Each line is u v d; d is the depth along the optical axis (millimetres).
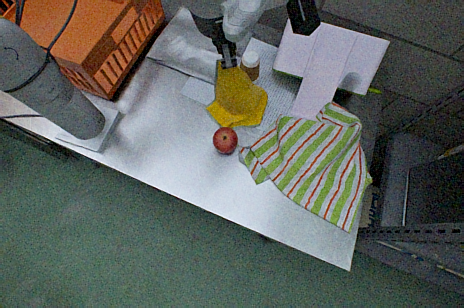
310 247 539
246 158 604
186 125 634
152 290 1255
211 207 561
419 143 942
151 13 681
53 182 1431
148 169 585
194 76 679
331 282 1313
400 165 903
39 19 724
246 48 740
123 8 565
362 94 610
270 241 1376
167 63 688
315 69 598
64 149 1510
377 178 1470
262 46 746
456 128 855
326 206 571
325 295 1288
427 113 794
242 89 538
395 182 877
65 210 1376
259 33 766
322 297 1284
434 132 919
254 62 590
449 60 648
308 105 644
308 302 1272
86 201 1402
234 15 268
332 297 1286
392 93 835
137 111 641
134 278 1270
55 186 1423
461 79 682
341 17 668
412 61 697
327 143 579
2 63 327
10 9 714
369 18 638
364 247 1290
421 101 813
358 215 571
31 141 1199
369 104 689
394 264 1265
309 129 573
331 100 686
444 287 1236
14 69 346
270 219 558
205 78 677
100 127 587
